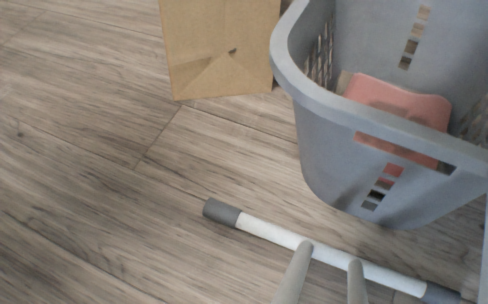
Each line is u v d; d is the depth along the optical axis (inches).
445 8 23.32
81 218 21.24
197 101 27.03
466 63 24.37
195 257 20.10
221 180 23.08
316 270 19.78
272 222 21.46
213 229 21.12
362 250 20.48
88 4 35.17
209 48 23.89
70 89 27.70
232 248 20.47
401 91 25.95
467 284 19.17
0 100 27.01
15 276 18.89
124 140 24.78
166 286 19.08
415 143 12.78
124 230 20.91
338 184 19.25
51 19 33.70
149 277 19.33
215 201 20.96
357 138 23.31
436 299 17.82
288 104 27.05
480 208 22.14
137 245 20.39
